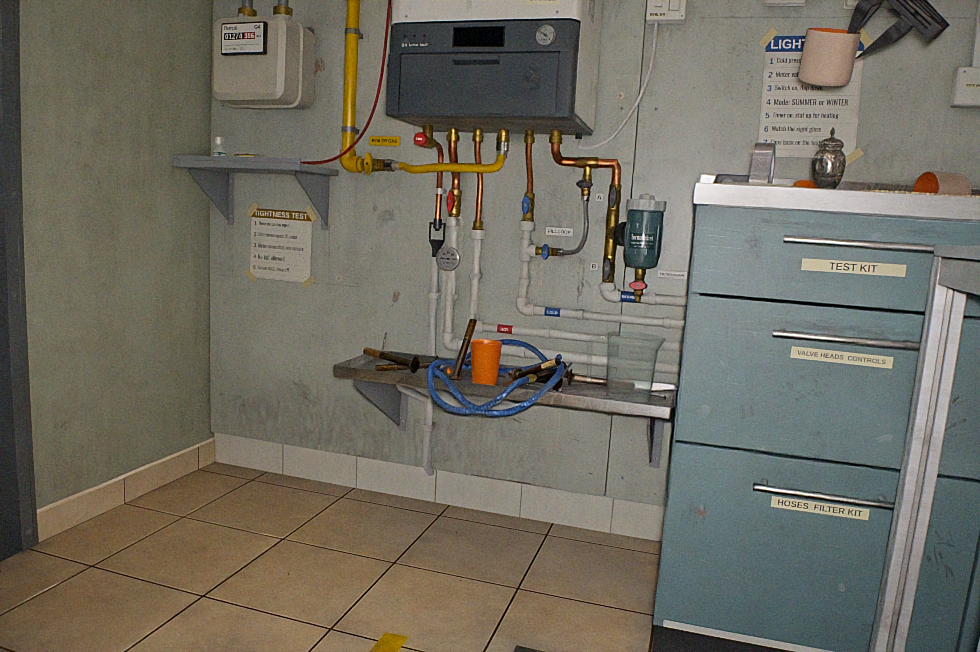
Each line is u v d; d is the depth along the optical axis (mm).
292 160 1750
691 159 1666
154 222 1884
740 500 1169
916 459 972
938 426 957
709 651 1289
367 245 1939
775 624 1178
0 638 1246
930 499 971
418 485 2025
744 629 1195
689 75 1642
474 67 1477
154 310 1918
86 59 1614
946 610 1095
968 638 1091
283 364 2068
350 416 2025
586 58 1523
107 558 1573
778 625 1177
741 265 1120
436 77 1504
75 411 1692
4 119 1423
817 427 1119
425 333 1923
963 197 1011
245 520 1821
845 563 1132
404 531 1819
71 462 1694
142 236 1847
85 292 1687
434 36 1493
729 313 1135
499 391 1565
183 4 1893
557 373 1567
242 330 2094
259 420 2119
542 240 1796
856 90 1542
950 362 942
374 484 2066
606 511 1872
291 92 1795
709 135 1647
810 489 1134
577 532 1874
